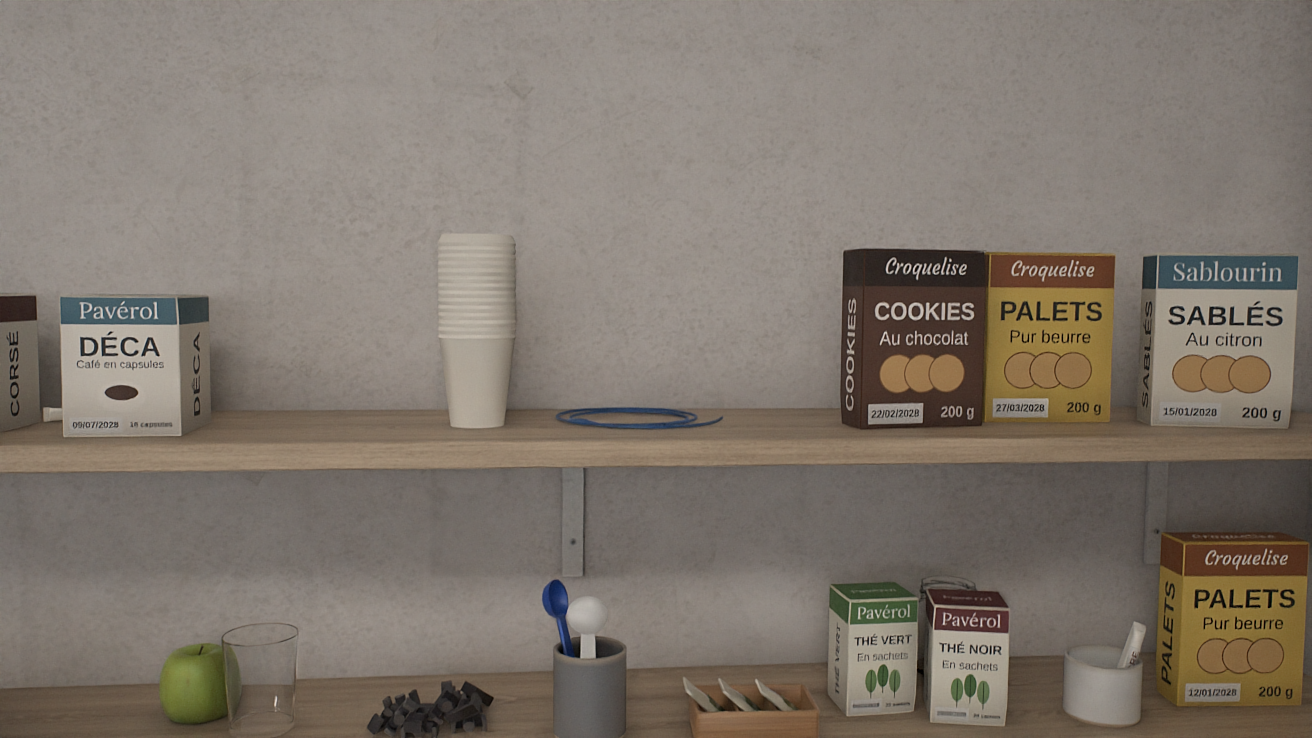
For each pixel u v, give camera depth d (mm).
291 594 1203
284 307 1181
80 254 1153
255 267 1174
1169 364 1109
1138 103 1275
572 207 1208
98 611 1181
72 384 961
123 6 1141
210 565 1191
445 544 1219
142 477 1176
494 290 1035
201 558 1189
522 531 1228
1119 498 1307
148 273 1162
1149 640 1324
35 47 1134
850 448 995
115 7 1140
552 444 964
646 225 1219
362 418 1117
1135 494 1309
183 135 1156
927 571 1286
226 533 1191
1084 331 1134
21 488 1163
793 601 1270
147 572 1184
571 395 1223
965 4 1243
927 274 1071
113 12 1140
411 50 1177
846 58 1232
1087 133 1270
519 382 1215
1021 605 1302
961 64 1247
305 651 1209
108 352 963
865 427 1064
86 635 1181
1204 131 1286
